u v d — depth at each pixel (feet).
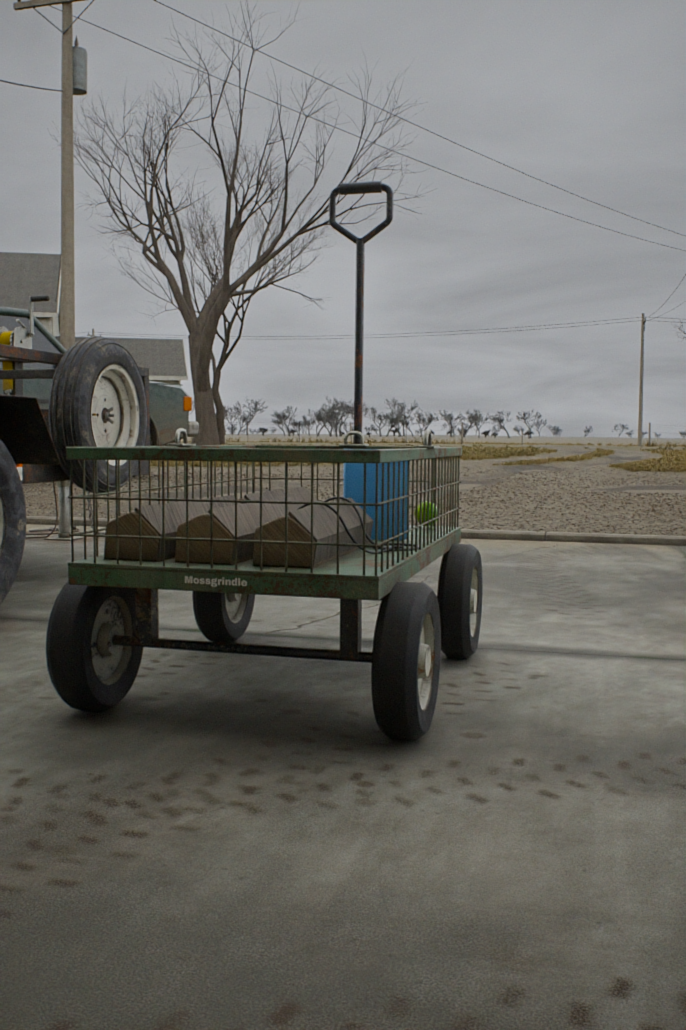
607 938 3.005
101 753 4.780
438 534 6.436
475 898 3.282
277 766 4.622
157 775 4.477
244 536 5.109
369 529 6.009
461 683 6.242
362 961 2.871
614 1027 2.531
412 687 4.699
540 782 4.419
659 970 2.812
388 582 4.863
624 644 7.464
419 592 4.914
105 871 3.461
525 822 3.949
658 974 2.791
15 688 6.005
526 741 5.030
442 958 2.890
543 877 3.443
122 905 3.205
